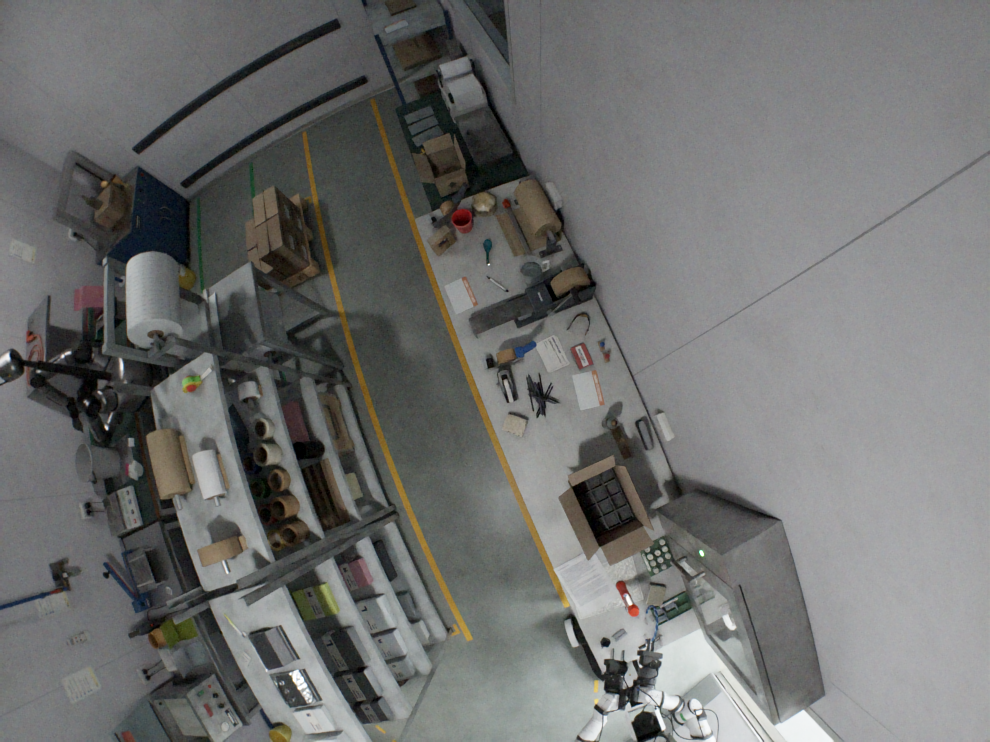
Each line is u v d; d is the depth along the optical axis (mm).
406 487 2445
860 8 207
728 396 930
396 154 2723
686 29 452
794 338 599
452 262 1777
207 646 1547
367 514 2306
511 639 2334
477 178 1938
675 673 2300
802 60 315
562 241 1790
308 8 1718
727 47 407
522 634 2339
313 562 1376
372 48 2323
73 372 1115
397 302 2580
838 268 439
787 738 1458
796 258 515
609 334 1741
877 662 544
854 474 545
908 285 336
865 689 592
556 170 1481
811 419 627
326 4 1758
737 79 430
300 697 1055
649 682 1288
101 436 1331
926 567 402
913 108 226
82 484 1460
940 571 373
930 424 362
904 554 450
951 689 337
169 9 1124
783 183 466
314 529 1521
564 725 2252
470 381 2521
